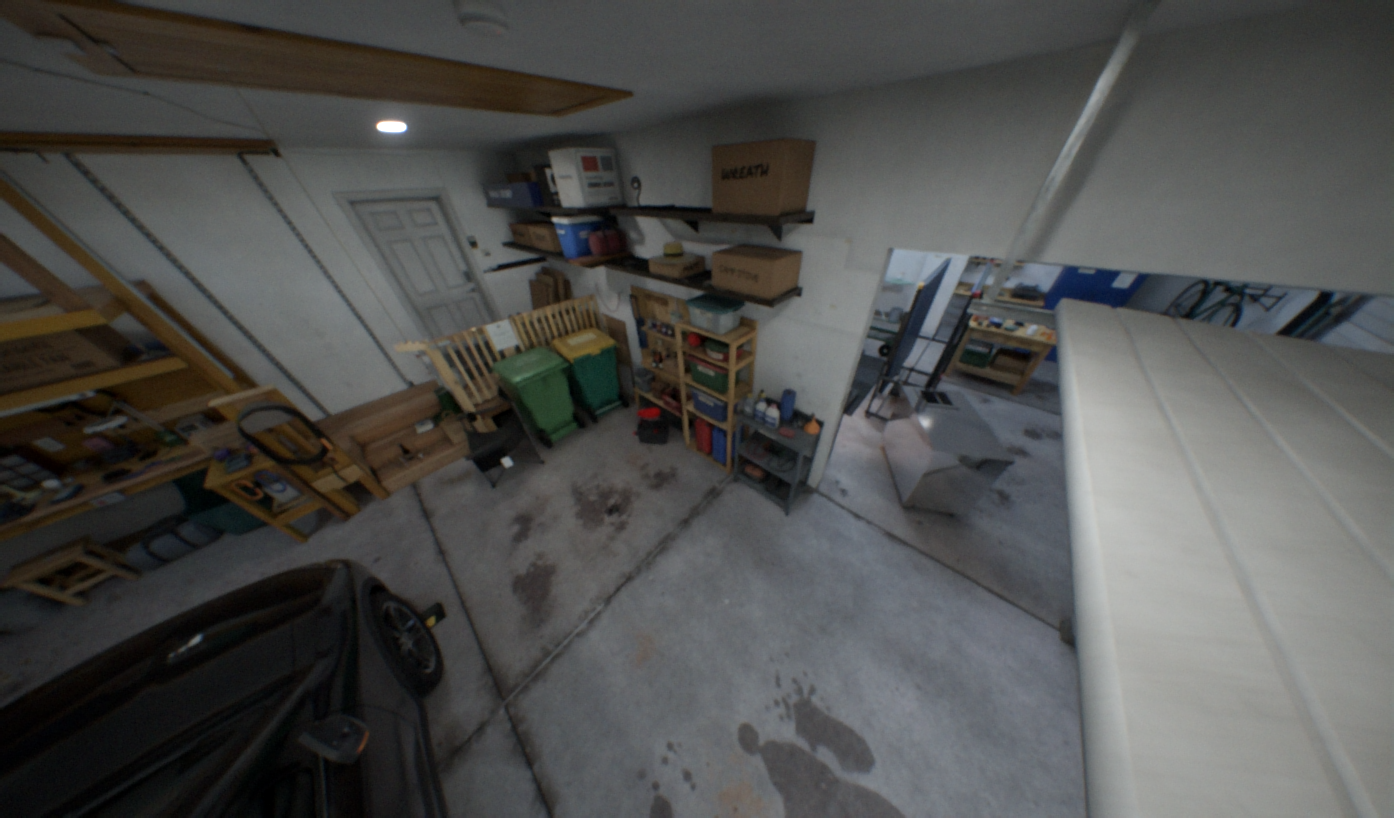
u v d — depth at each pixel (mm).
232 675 1377
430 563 2749
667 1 717
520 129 2346
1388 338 2210
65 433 2527
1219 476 477
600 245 2999
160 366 2364
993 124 1320
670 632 2275
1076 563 405
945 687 1987
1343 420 591
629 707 1959
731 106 1843
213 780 964
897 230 1707
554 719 1926
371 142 2703
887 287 6659
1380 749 255
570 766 1769
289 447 3498
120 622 2445
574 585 2560
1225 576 362
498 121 2013
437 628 2343
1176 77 1024
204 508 2923
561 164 2677
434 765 1561
